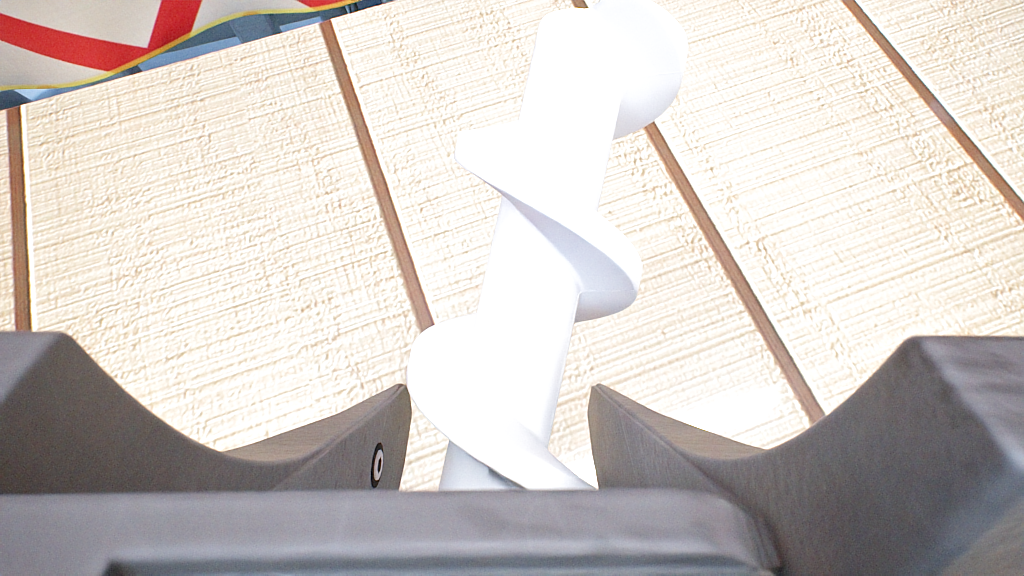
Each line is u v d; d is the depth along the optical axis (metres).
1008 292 0.289
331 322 0.291
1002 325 0.282
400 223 0.312
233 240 0.310
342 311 0.293
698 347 0.281
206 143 0.335
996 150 0.321
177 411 0.275
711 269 0.297
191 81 0.353
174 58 0.928
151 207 0.319
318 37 0.365
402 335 0.287
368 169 0.326
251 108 0.344
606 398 0.129
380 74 0.352
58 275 0.304
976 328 0.282
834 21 0.360
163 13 0.347
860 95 0.338
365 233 0.310
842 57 0.349
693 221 0.308
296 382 0.279
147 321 0.293
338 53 0.359
